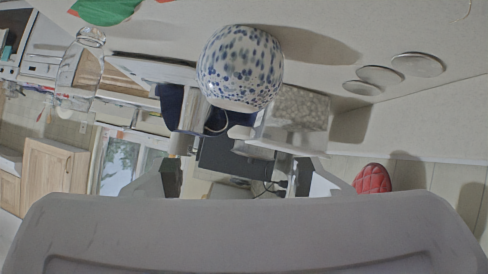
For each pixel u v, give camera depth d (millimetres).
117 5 272
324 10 237
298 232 98
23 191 1865
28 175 1879
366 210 107
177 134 1374
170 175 145
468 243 78
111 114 2250
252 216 105
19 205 1857
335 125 710
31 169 1878
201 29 349
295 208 109
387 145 438
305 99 543
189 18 317
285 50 368
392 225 99
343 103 587
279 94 536
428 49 239
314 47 333
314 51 346
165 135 2314
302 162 155
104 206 104
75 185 2021
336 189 132
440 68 257
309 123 541
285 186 1093
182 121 725
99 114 2260
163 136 2301
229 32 309
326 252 89
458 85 274
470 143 243
